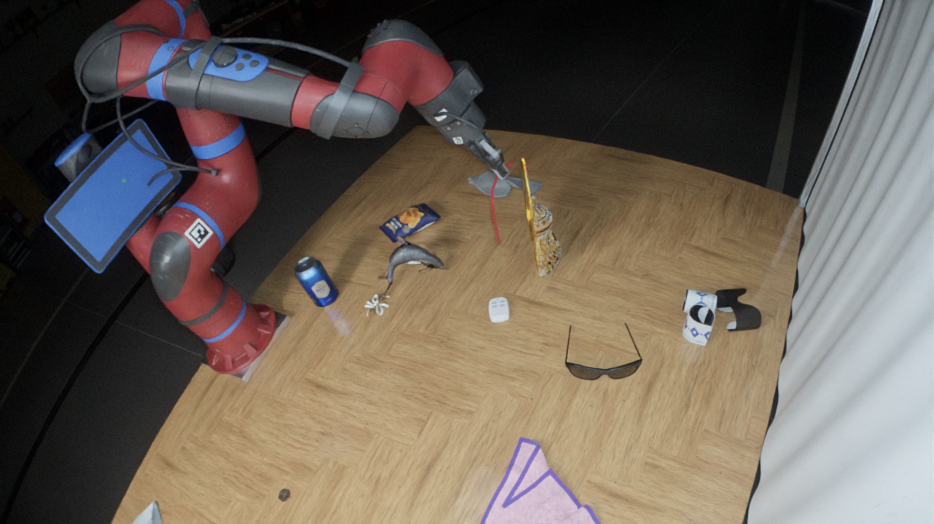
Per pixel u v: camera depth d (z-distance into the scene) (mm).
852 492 373
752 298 881
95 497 1746
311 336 928
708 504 739
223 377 917
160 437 880
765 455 737
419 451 808
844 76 2841
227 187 611
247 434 855
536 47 3022
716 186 1021
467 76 492
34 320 2503
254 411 873
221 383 911
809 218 913
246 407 879
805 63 2907
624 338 860
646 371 832
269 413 867
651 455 775
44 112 2899
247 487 813
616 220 983
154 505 814
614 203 1007
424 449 809
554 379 838
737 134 2320
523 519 740
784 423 672
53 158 3616
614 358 846
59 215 389
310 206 2311
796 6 4011
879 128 481
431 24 3636
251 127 3002
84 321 2292
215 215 610
